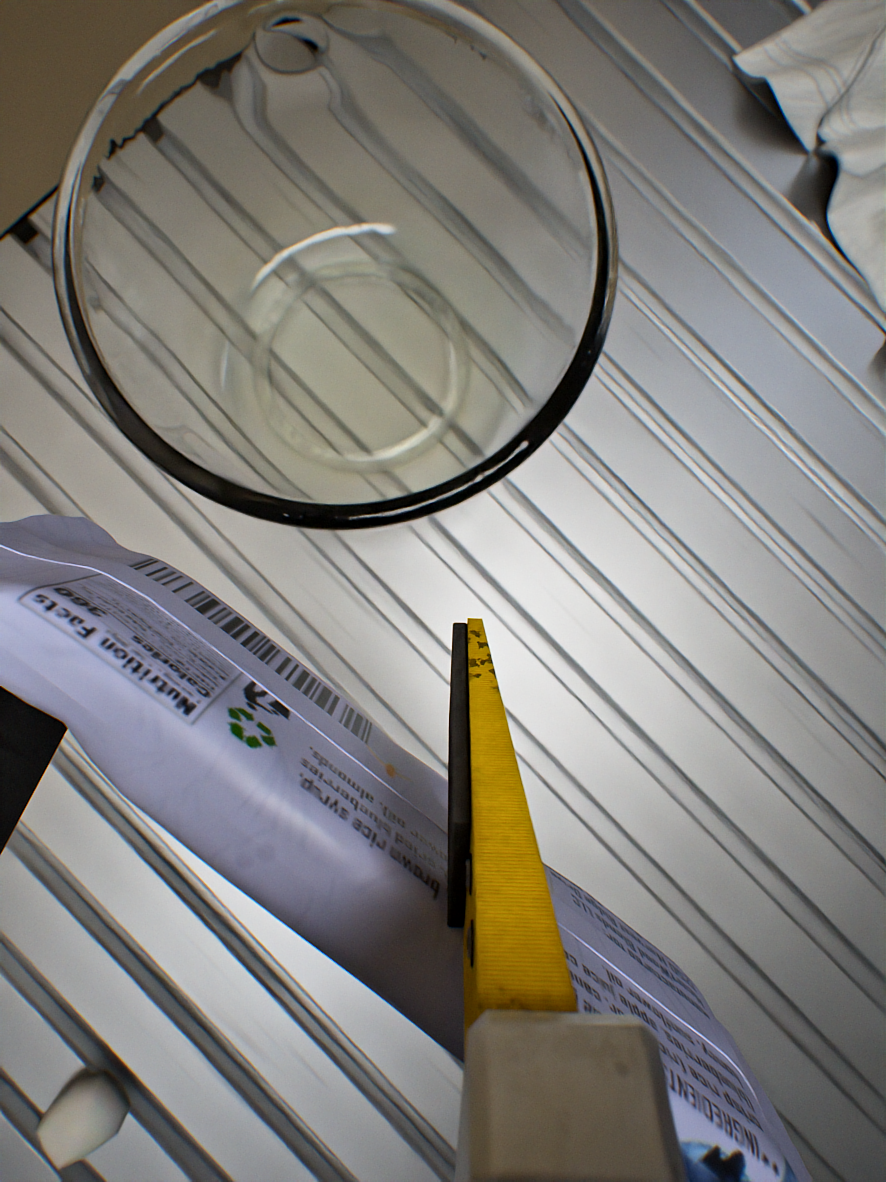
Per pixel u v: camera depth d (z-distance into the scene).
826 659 0.328
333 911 0.092
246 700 0.102
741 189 0.353
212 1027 0.323
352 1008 0.314
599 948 0.115
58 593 0.093
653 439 0.332
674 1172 0.051
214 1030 0.323
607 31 0.345
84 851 0.315
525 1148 0.052
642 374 0.334
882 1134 0.317
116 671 0.089
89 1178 0.315
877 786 0.325
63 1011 0.320
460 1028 0.094
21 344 0.339
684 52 0.343
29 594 0.090
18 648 0.089
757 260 0.338
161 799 0.092
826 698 0.335
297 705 0.112
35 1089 0.309
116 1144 0.308
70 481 0.324
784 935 0.320
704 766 0.324
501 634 0.325
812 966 0.320
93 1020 0.311
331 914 0.092
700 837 0.322
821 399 0.335
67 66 0.292
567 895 0.126
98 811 0.316
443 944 0.093
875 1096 0.329
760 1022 0.318
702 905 0.320
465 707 0.093
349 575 0.337
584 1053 0.056
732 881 0.321
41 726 0.109
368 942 0.093
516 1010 0.062
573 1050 0.056
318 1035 0.316
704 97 0.342
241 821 0.091
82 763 0.329
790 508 0.332
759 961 0.319
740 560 0.330
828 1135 0.316
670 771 0.335
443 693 0.323
